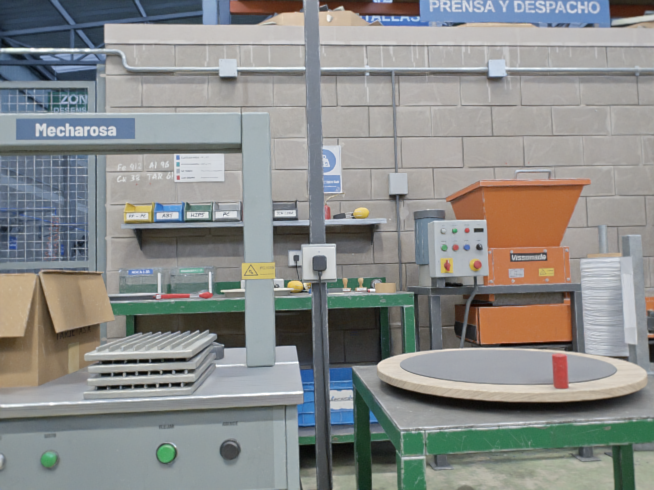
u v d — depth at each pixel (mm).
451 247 2516
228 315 3198
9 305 938
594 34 3481
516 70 3399
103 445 837
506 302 2720
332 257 1374
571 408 926
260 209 1114
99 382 836
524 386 921
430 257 2586
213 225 3024
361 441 1381
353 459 2735
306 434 2508
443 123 3372
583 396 882
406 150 3344
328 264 1372
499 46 3432
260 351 1096
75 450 834
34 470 827
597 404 949
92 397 833
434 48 3397
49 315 1007
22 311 933
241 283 2959
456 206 3080
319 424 1366
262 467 853
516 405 958
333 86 3334
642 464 2549
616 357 1345
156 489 839
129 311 2464
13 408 812
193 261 3201
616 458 1448
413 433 835
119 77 3236
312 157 1408
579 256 3384
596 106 3460
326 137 3313
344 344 3242
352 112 3331
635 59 3498
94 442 837
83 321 1084
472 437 842
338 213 3286
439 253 2510
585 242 3393
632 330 1212
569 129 3433
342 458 2755
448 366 1127
